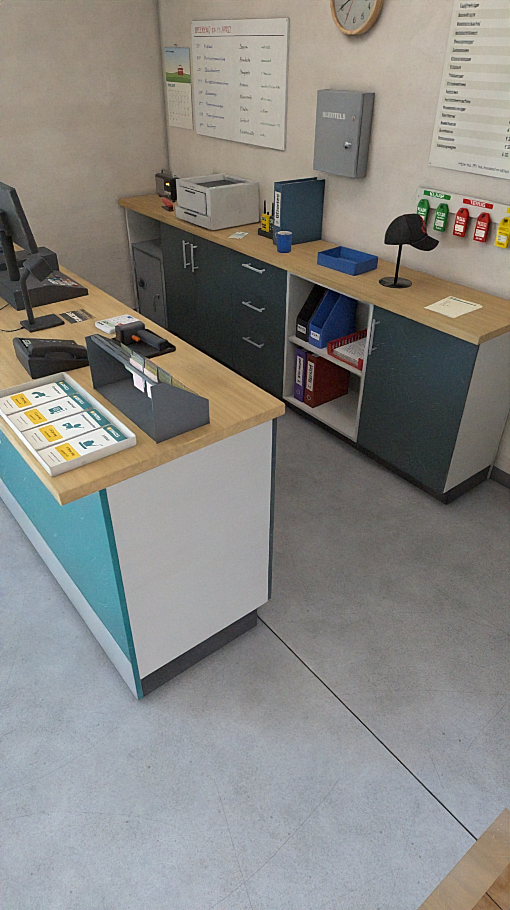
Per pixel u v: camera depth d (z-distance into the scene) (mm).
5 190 2063
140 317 2257
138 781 1764
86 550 1798
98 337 1691
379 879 1562
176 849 1616
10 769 1790
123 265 4438
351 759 1823
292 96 3147
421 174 2704
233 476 1751
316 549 2577
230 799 1724
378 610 2302
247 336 3533
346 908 1509
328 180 3155
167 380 1510
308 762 1814
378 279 2793
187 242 3689
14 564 2490
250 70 3304
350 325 3175
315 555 2547
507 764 1814
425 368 2547
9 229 2240
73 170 3904
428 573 2465
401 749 1850
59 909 1503
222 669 2081
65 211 3993
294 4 2927
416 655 2134
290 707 1964
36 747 1846
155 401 1481
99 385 1797
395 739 1876
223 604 2032
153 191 4316
